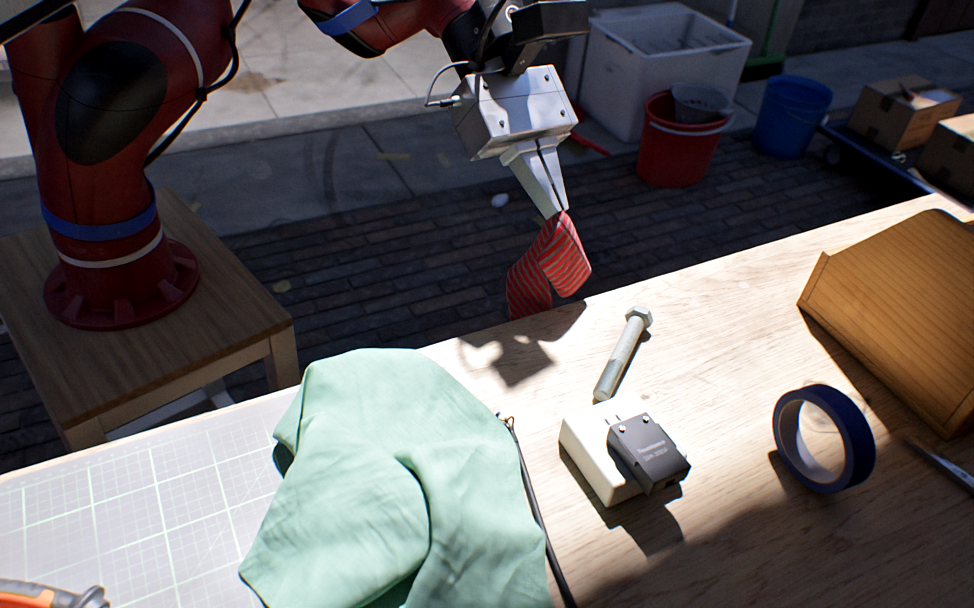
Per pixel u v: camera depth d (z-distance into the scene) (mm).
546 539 597
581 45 2927
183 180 2379
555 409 715
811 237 993
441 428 683
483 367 750
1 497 588
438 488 561
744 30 3453
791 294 891
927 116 2593
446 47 801
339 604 524
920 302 719
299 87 2976
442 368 733
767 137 2839
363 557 546
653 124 2442
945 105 2611
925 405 738
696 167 2577
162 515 588
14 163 2371
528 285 846
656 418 673
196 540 574
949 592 599
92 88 772
